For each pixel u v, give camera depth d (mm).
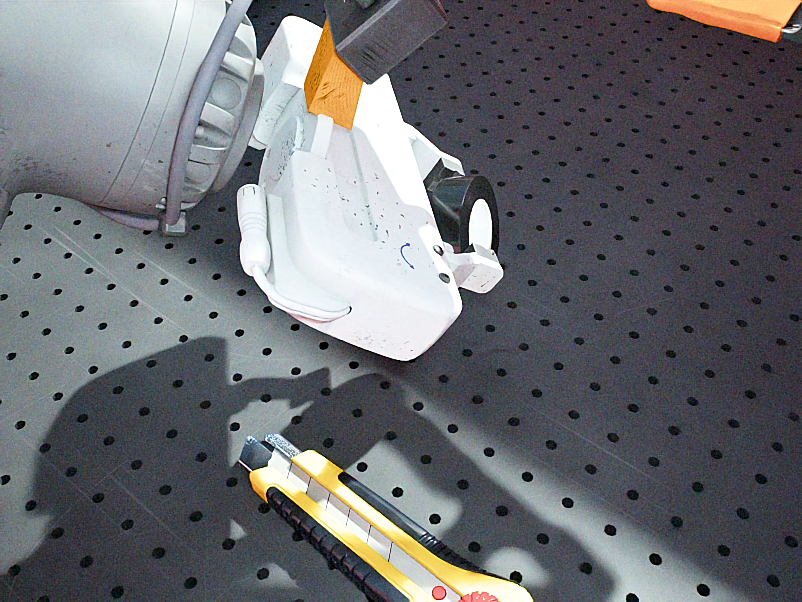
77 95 254
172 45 267
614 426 425
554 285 501
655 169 584
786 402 434
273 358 462
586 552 375
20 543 383
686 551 375
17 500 400
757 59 692
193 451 418
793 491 396
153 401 442
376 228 307
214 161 290
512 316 483
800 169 581
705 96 652
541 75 679
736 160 590
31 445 423
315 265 278
